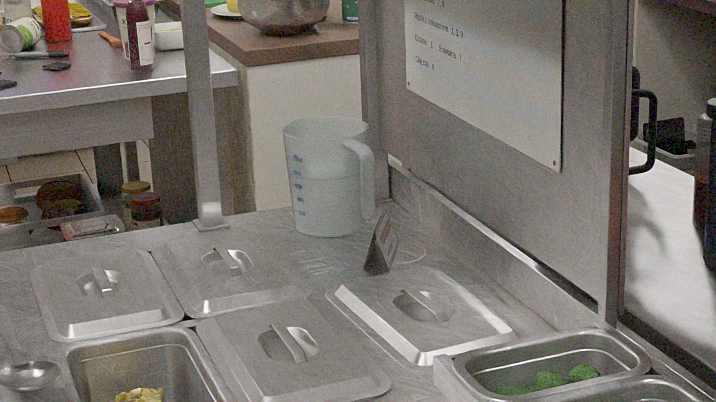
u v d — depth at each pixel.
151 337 1.419
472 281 1.528
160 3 3.681
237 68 2.890
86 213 3.687
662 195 1.626
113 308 1.456
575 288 1.395
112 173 4.110
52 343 1.405
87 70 2.849
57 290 1.515
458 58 1.482
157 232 1.740
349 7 3.036
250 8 2.886
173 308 1.478
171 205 4.029
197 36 1.656
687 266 1.393
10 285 1.575
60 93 2.673
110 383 1.412
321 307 1.464
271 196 2.929
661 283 1.350
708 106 1.457
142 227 3.499
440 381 1.126
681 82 4.027
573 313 1.340
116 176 4.121
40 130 2.741
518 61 1.333
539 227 1.352
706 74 4.053
